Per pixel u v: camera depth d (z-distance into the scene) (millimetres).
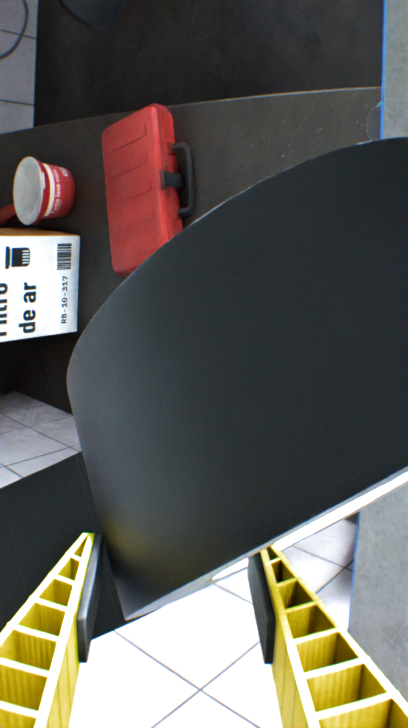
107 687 743
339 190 116
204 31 1635
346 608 936
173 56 1716
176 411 117
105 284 1664
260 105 1289
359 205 115
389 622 456
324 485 104
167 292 120
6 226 1978
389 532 451
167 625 879
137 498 125
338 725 92
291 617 120
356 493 103
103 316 131
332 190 116
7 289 1557
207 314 115
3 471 1373
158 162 1405
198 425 114
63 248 1680
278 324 111
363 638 472
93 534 149
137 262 1467
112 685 747
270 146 1282
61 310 1707
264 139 1290
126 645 827
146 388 122
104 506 139
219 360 113
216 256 116
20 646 109
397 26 412
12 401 1901
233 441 111
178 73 1709
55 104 2095
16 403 1883
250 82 1551
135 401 124
